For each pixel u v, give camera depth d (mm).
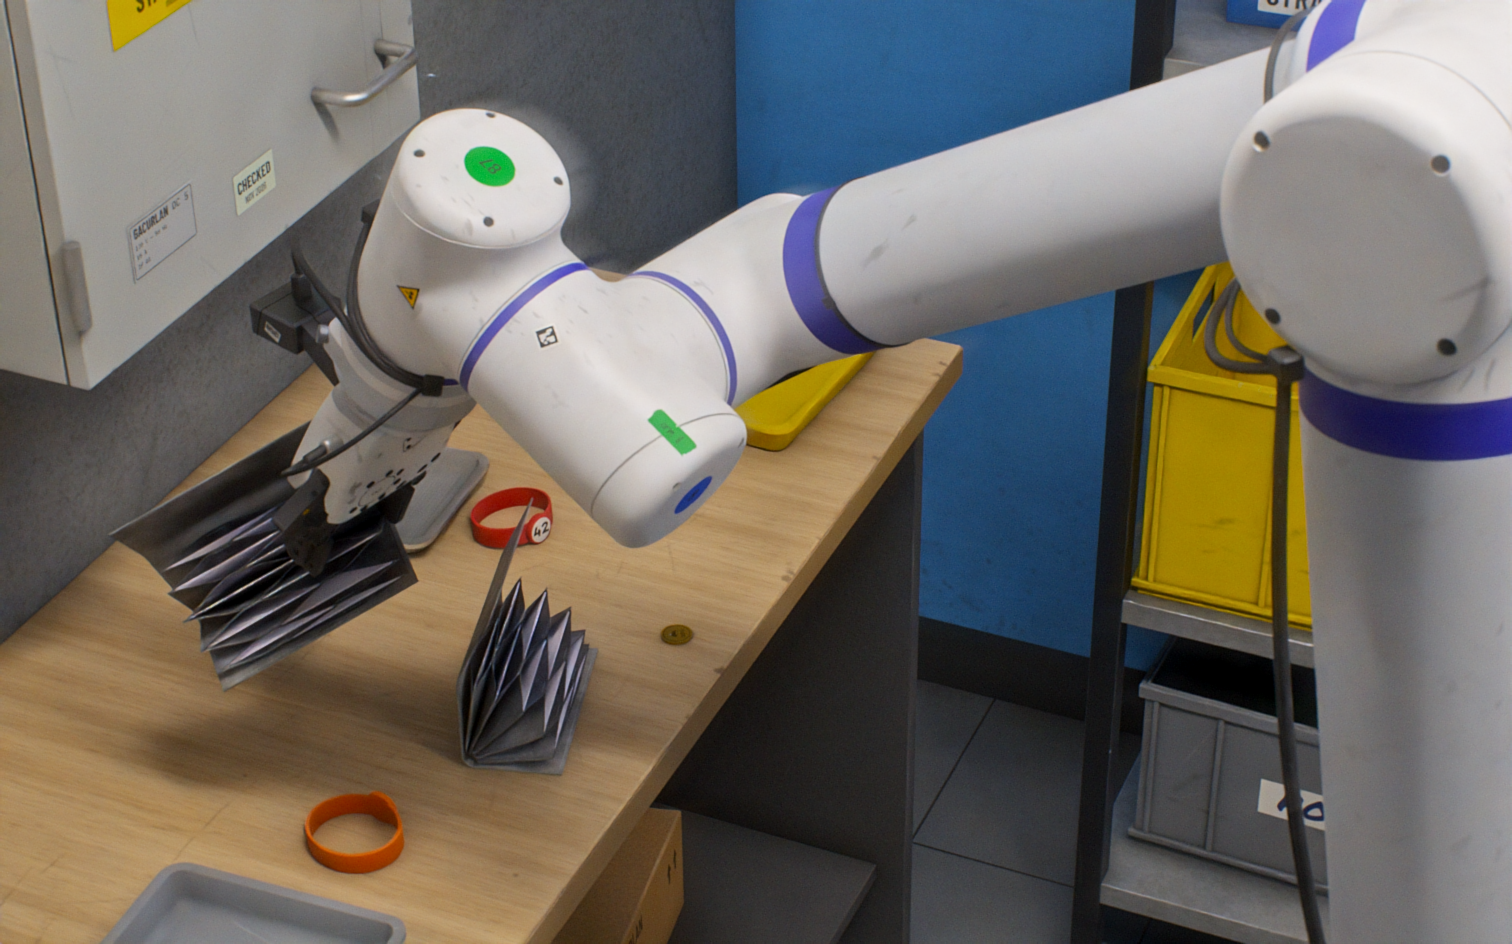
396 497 1827
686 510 1581
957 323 1537
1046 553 3361
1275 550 1182
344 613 1833
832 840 2778
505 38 2647
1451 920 1259
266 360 2363
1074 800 3338
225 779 1951
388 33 2086
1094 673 2861
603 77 2869
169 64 1828
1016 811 3322
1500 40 1121
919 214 1503
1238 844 2999
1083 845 2985
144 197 1833
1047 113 3058
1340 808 1279
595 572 2161
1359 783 1257
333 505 1724
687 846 2795
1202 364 2872
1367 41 1135
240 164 1934
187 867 1828
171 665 2064
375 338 1609
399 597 2135
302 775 1954
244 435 2334
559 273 1560
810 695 2693
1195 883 3004
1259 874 3008
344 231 2440
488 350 1549
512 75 2677
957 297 1507
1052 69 3029
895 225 1516
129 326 1849
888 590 2586
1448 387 1136
